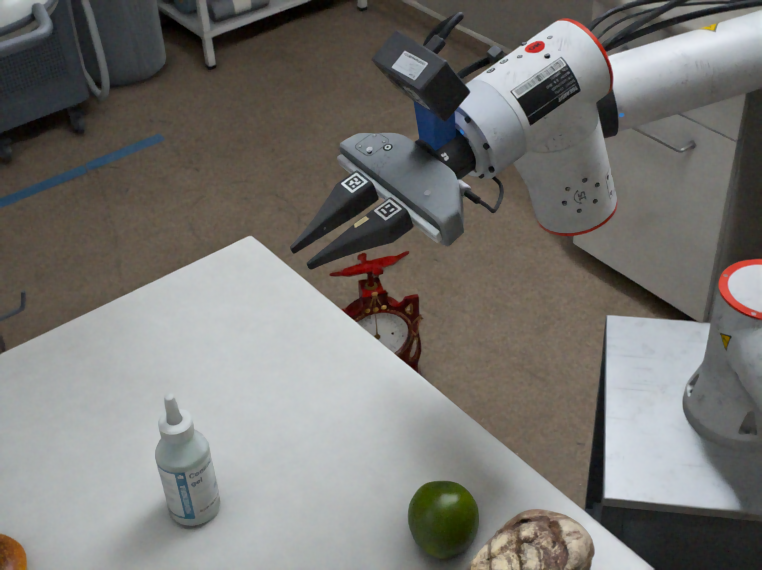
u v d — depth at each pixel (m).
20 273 2.782
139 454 1.217
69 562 1.108
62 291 2.719
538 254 2.754
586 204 1.008
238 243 1.510
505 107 0.911
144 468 1.201
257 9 3.613
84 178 3.109
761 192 2.298
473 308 2.604
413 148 0.925
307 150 3.174
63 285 2.737
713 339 1.379
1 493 1.182
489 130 0.906
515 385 2.400
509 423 2.313
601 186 1.006
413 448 1.207
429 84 0.834
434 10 3.647
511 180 3.012
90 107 3.420
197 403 1.274
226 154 3.176
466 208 2.919
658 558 1.651
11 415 1.272
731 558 1.646
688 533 1.684
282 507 1.151
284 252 2.804
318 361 1.321
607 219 1.031
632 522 1.705
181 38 3.760
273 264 1.471
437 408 1.252
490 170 0.932
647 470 1.398
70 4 3.216
